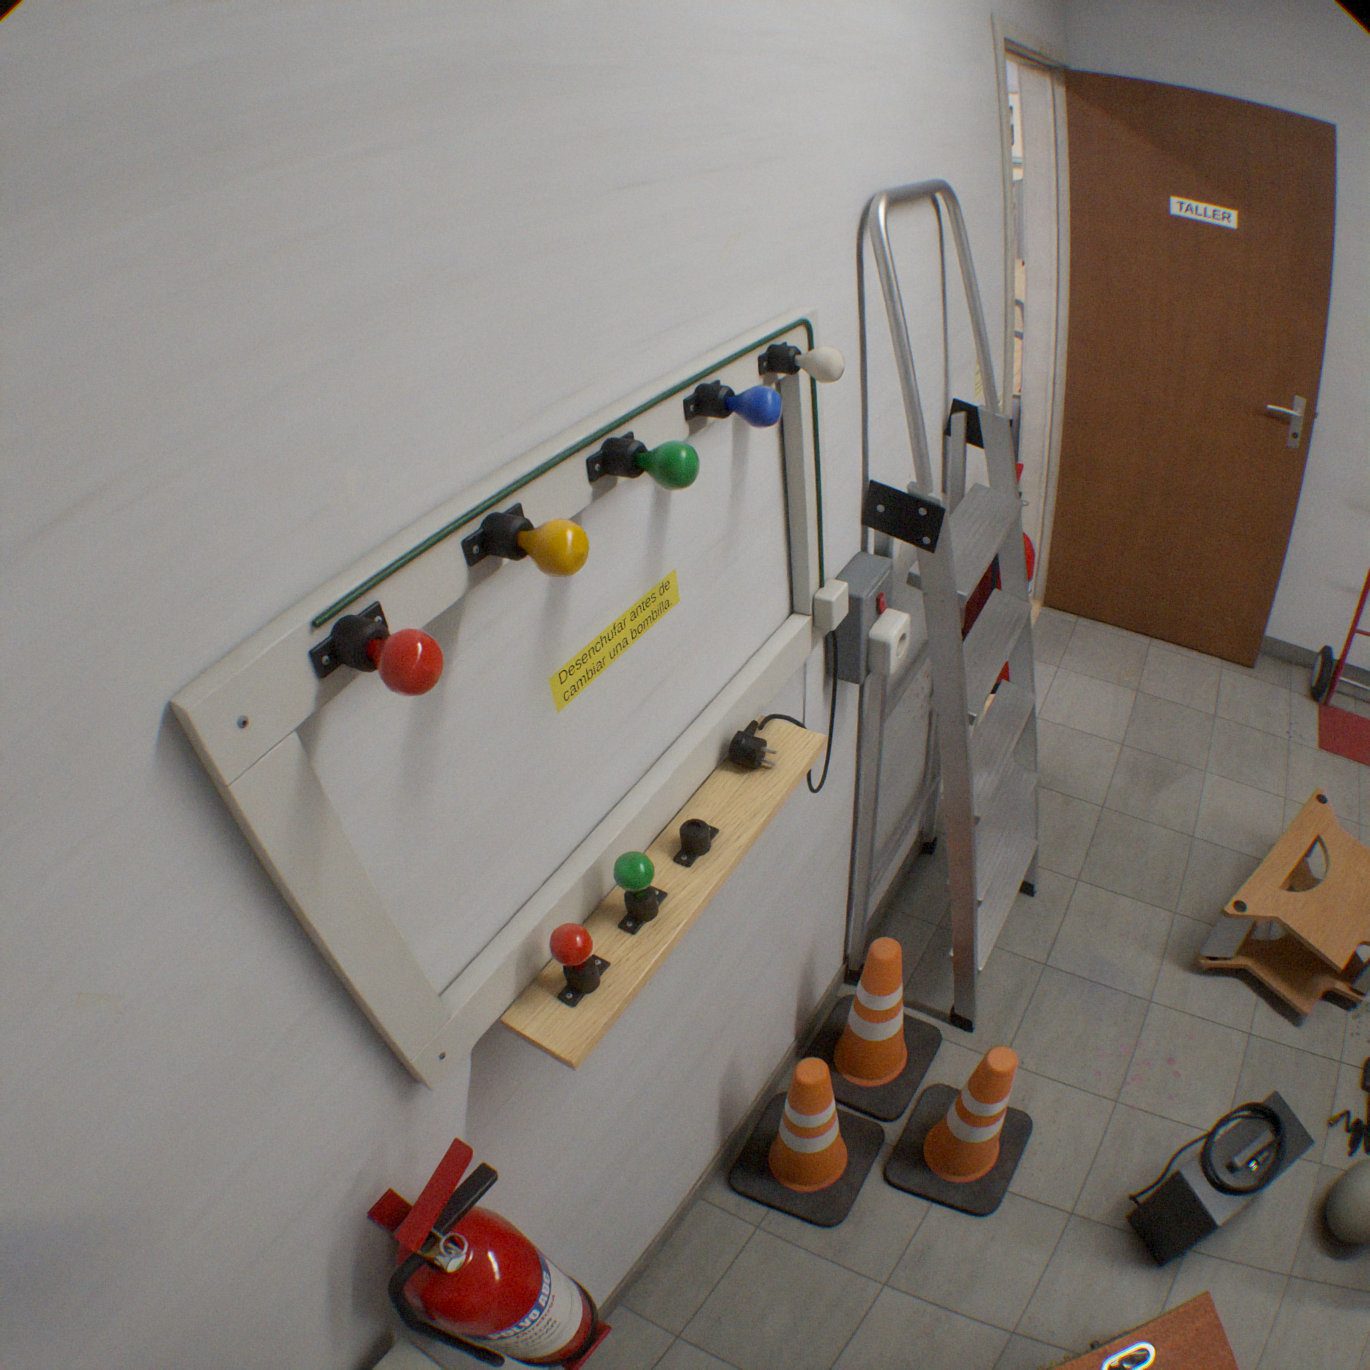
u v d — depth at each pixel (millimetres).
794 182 851
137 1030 471
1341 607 2442
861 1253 1480
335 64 382
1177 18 1574
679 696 966
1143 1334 925
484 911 776
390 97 427
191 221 359
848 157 936
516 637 712
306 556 513
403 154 456
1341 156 1539
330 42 371
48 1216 404
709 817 965
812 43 786
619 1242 1346
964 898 1619
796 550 1083
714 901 1215
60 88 250
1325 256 1706
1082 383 2498
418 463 568
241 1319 590
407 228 486
